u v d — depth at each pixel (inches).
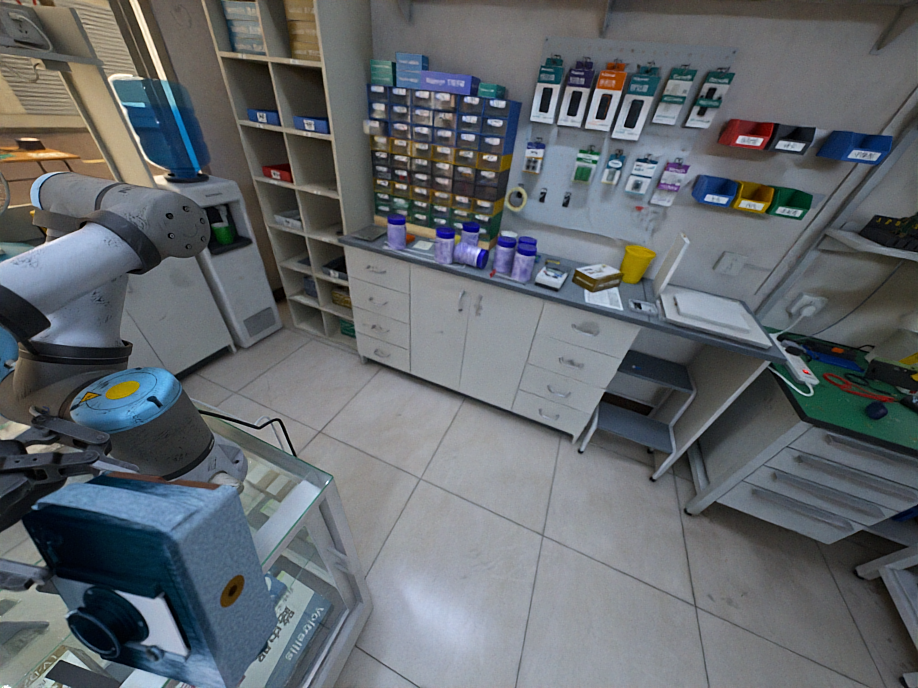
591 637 42.68
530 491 58.36
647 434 60.35
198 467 16.45
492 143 51.15
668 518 56.98
